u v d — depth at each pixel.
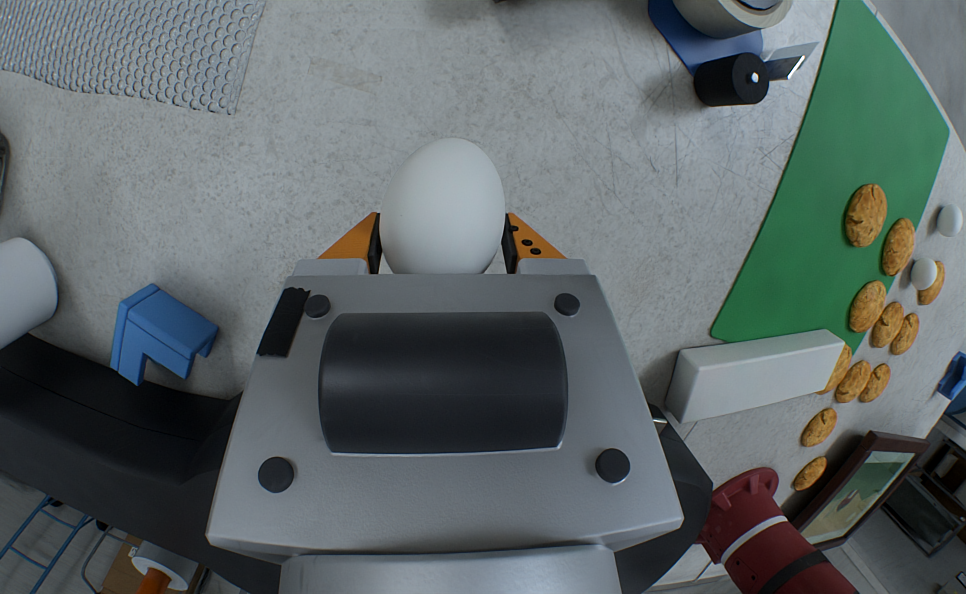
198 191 0.268
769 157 0.300
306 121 0.259
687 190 0.308
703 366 0.342
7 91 0.189
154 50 0.214
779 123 0.286
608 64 0.261
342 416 0.055
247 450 0.055
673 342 0.374
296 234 0.294
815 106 0.277
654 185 0.304
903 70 0.257
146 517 0.257
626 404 0.068
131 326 0.256
